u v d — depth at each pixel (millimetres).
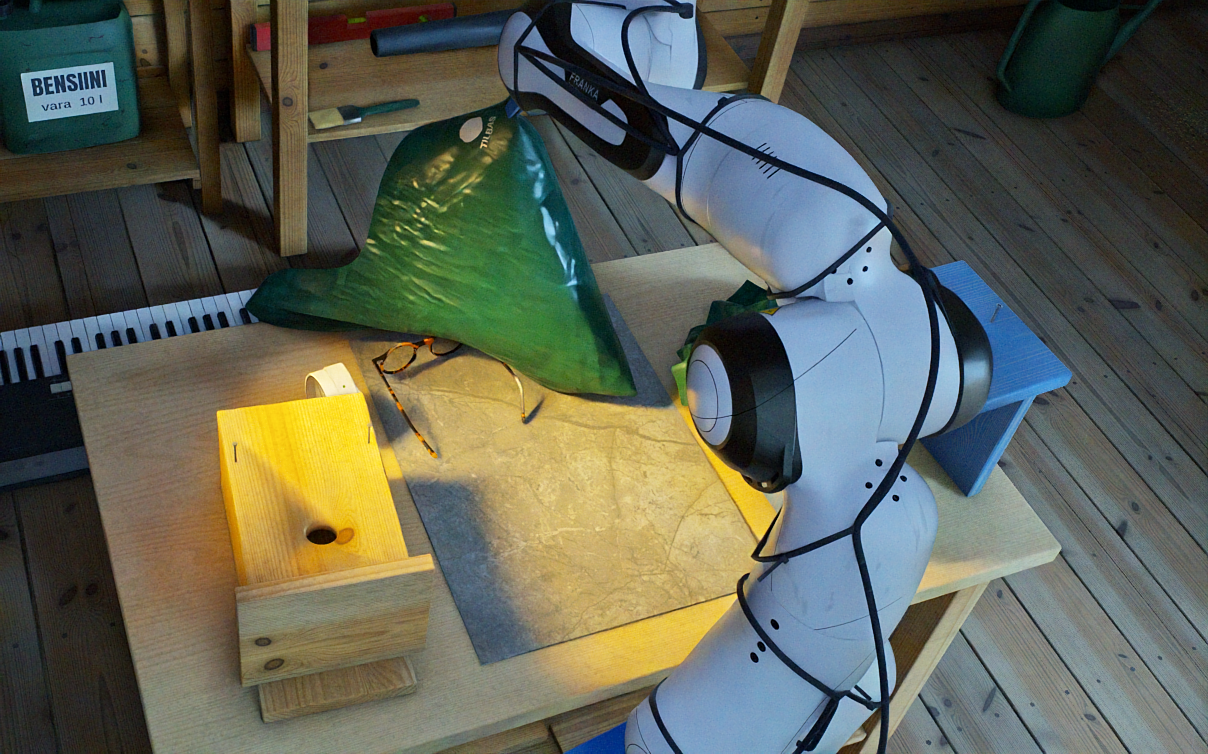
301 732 1257
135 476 1433
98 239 2632
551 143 3079
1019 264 3030
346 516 1268
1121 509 2542
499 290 1512
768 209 891
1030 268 3025
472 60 2818
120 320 2404
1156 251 3145
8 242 2588
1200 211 3290
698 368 877
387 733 1270
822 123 3307
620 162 1004
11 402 2211
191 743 1233
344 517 1267
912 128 3354
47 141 2573
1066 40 3311
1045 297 2959
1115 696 2239
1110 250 3120
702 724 1007
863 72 3505
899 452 811
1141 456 2652
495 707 1306
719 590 1442
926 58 3604
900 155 3262
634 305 1744
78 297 2514
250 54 2713
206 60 2471
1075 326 2905
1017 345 1479
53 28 2432
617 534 1474
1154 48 3838
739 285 1804
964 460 1582
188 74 2857
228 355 1575
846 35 3547
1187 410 2768
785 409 847
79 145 2611
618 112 1000
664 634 1395
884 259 903
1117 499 2559
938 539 1543
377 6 2923
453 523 1450
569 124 1058
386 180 1526
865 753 1927
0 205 2657
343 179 2875
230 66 2792
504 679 1329
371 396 1560
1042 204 3209
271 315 1627
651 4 1127
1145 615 2370
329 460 1312
